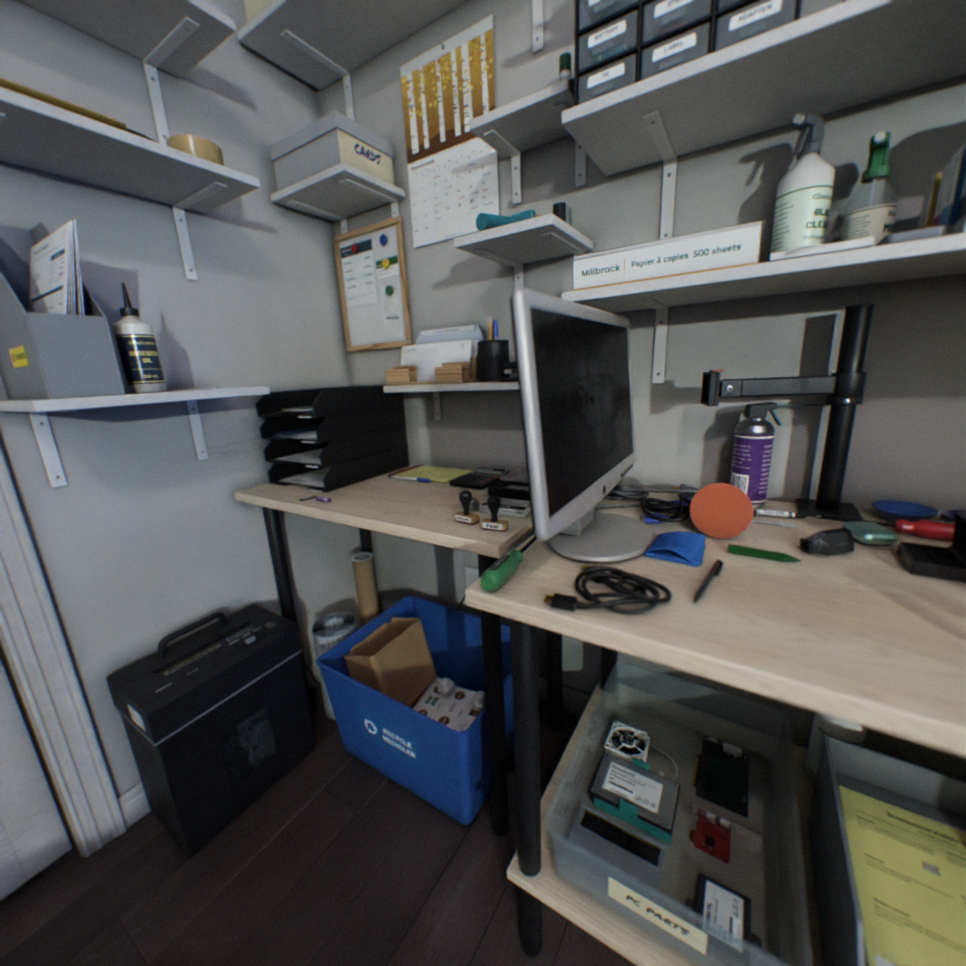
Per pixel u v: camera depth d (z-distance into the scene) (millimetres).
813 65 596
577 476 610
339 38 1075
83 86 853
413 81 1099
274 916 843
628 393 851
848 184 726
